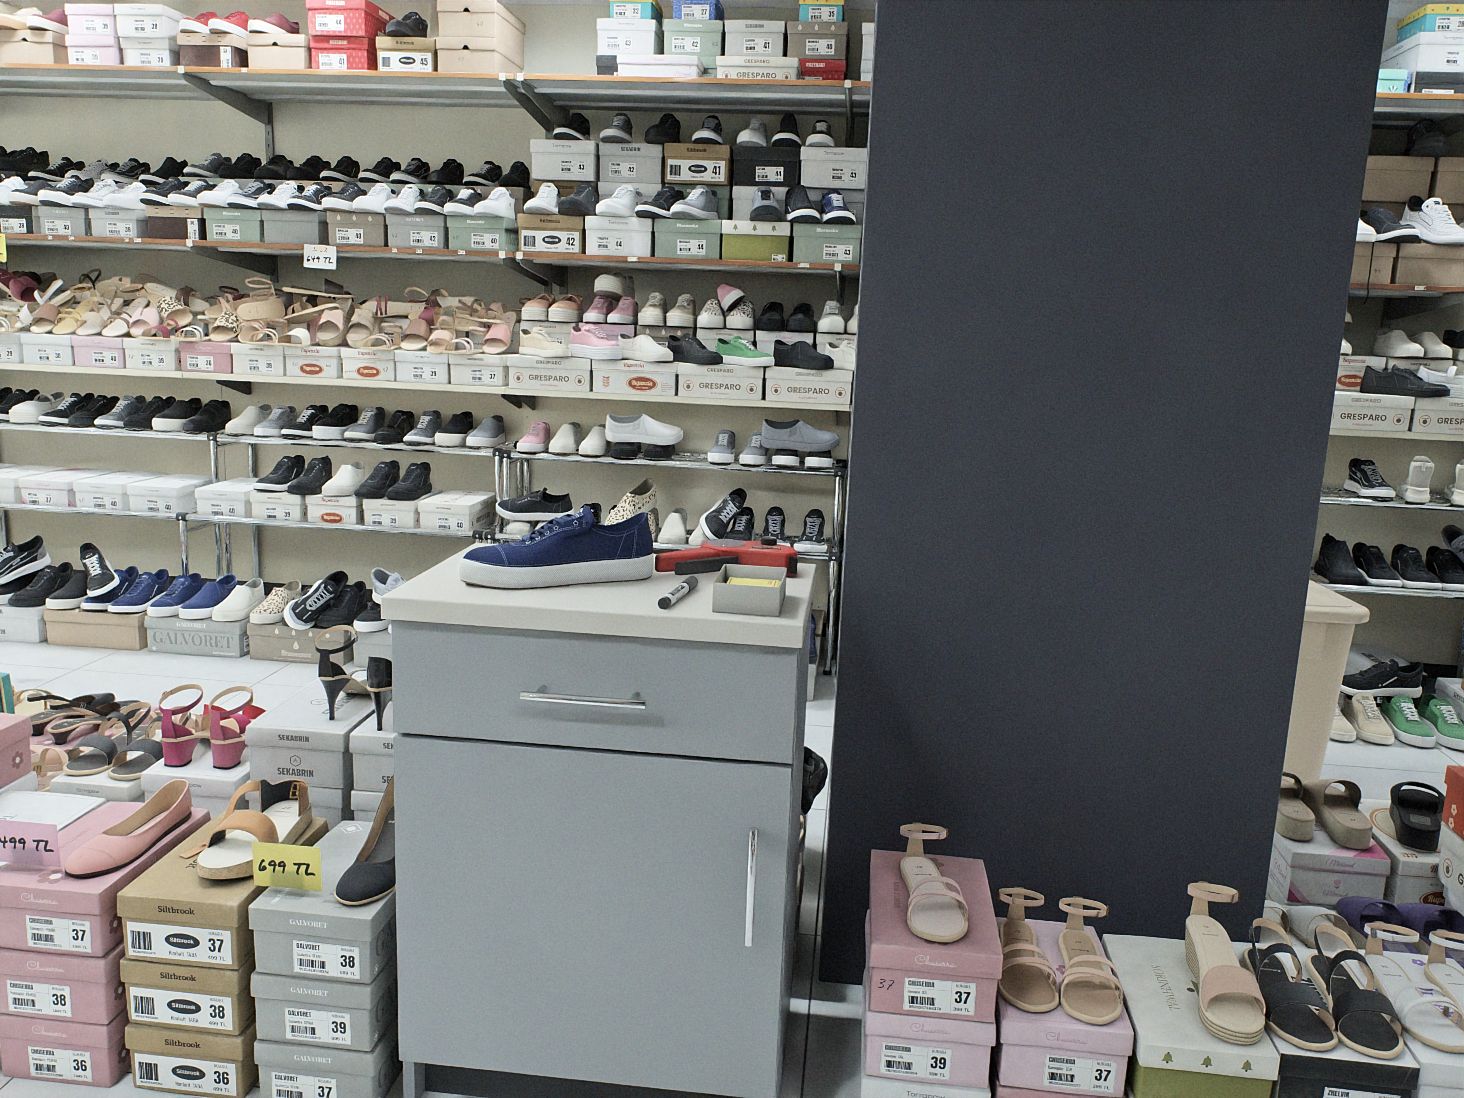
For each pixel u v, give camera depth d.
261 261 4.776
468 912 1.658
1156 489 1.901
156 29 4.163
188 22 4.127
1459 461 4.049
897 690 2.012
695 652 1.549
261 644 3.856
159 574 4.092
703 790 1.585
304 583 4.654
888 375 1.913
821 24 4.137
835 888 2.093
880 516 1.958
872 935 1.675
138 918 1.710
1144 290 1.846
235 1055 1.732
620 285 4.256
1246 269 1.824
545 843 1.625
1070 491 1.917
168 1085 1.759
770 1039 1.644
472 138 4.698
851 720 2.031
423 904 1.664
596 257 4.119
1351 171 1.781
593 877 1.627
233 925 1.693
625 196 4.131
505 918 1.654
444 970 1.680
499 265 4.783
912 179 1.852
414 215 4.179
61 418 4.362
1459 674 4.107
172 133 4.826
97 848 1.766
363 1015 1.696
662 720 1.572
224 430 4.429
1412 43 3.994
